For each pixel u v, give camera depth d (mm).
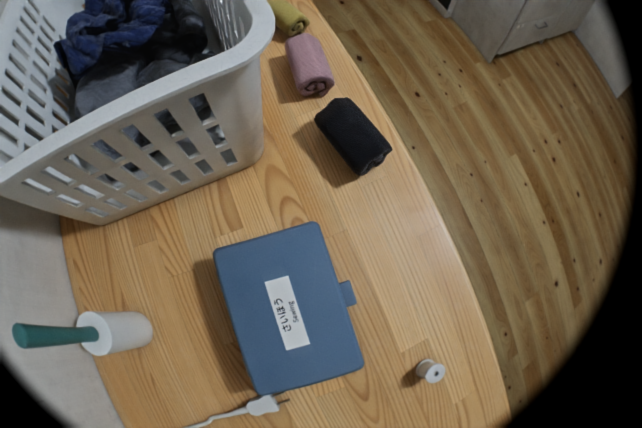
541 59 1520
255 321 290
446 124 1369
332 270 309
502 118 1365
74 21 389
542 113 1362
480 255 1115
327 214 393
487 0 1298
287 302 297
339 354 270
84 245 387
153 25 370
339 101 391
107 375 306
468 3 1453
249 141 351
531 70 1484
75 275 368
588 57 1537
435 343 312
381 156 380
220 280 310
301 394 300
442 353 305
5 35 288
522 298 1002
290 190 408
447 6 1582
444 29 1613
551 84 1439
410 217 383
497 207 1190
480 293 1048
